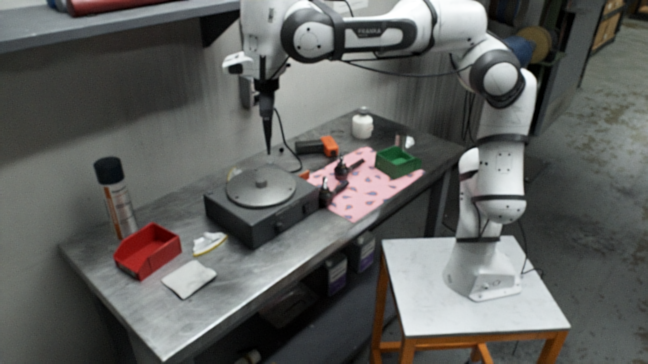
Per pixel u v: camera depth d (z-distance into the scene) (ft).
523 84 3.192
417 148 5.734
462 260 4.123
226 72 3.073
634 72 17.256
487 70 2.954
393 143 5.835
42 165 3.790
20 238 3.874
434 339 3.902
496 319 3.997
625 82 16.271
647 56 19.104
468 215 3.976
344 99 6.561
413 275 4.442
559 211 9.435
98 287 3.624
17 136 3.567
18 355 4.253
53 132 3.759
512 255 4.719
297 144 5.486
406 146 5.725
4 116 3.449
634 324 6.945
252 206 4.072
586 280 7.736
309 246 4.102
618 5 19.428
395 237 8.610
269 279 3.742
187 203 4.624
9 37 2.601
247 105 5.090
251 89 4.979
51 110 3.684
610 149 11.841
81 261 3.872
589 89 15.576
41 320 4.299
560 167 10.987
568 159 11.334
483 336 3.928
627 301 7.345
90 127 3.974
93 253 3.960
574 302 7.307
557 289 7.544
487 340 3.961
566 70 12.052
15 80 3.416
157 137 4.510
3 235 3.761
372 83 6.937
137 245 3.950
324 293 6.544
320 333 5.974
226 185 4.414
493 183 3.516
